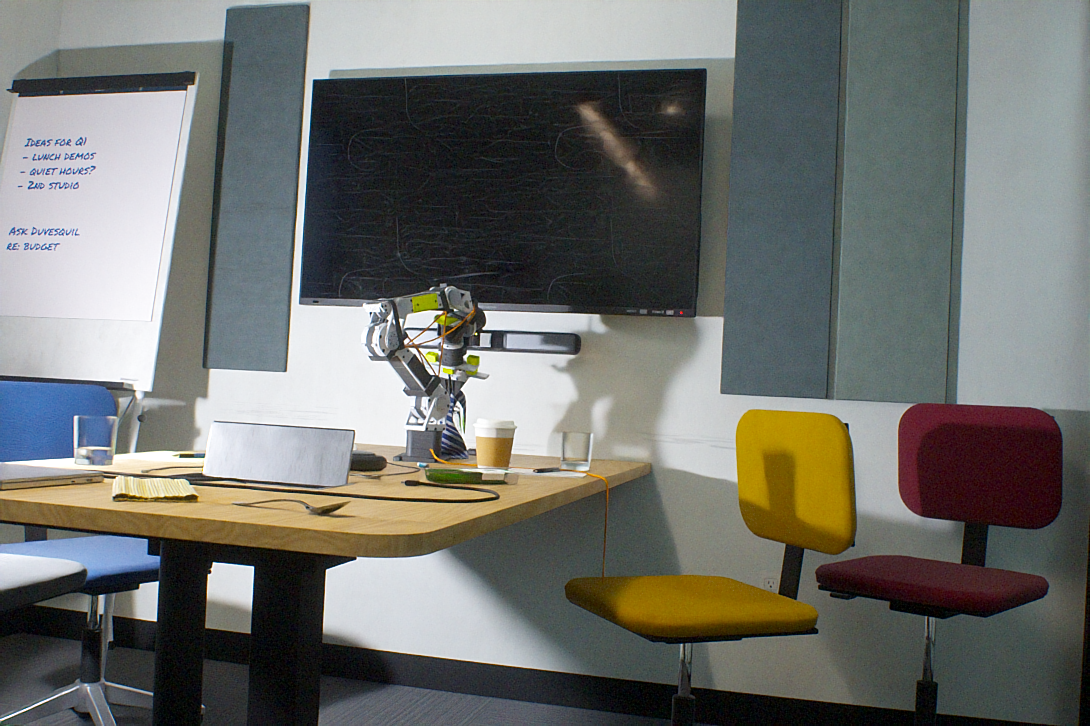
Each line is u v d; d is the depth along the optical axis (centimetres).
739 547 304.5
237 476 198.1
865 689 294.2
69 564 204.5
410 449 267.1
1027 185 288.7
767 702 300.5
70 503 142.1
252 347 343.2
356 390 336.1
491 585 322.5
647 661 309.8
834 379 299.7
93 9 367.2
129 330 315.6
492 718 299.9
